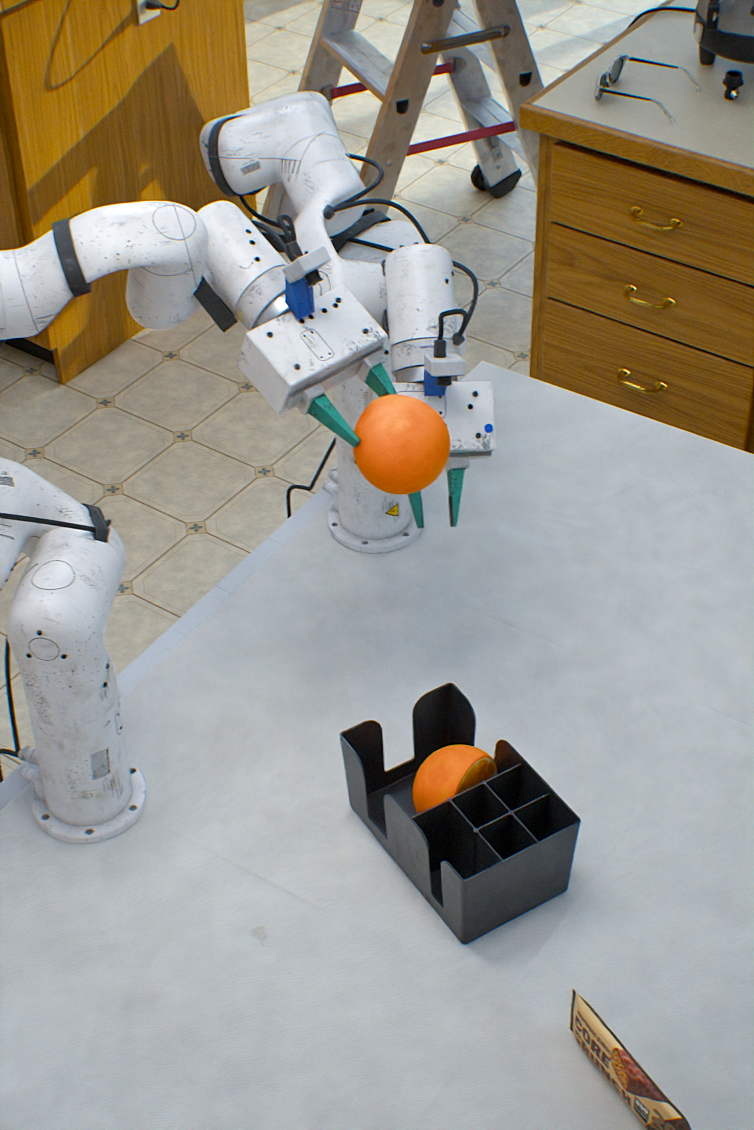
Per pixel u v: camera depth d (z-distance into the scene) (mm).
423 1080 1682
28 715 3234
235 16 4105
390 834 1864
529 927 1820
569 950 1797
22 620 1741
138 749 2021
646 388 3221
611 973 1774
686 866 1879
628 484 2388
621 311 3163
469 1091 1673
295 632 2170
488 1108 1658
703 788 1964
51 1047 1716
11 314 1728
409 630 2170
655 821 1928
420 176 4798
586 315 3215
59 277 1720
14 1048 1716
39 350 4122
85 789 1885
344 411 2183
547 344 3305
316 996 1758
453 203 4680
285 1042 1717
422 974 1776
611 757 2002
